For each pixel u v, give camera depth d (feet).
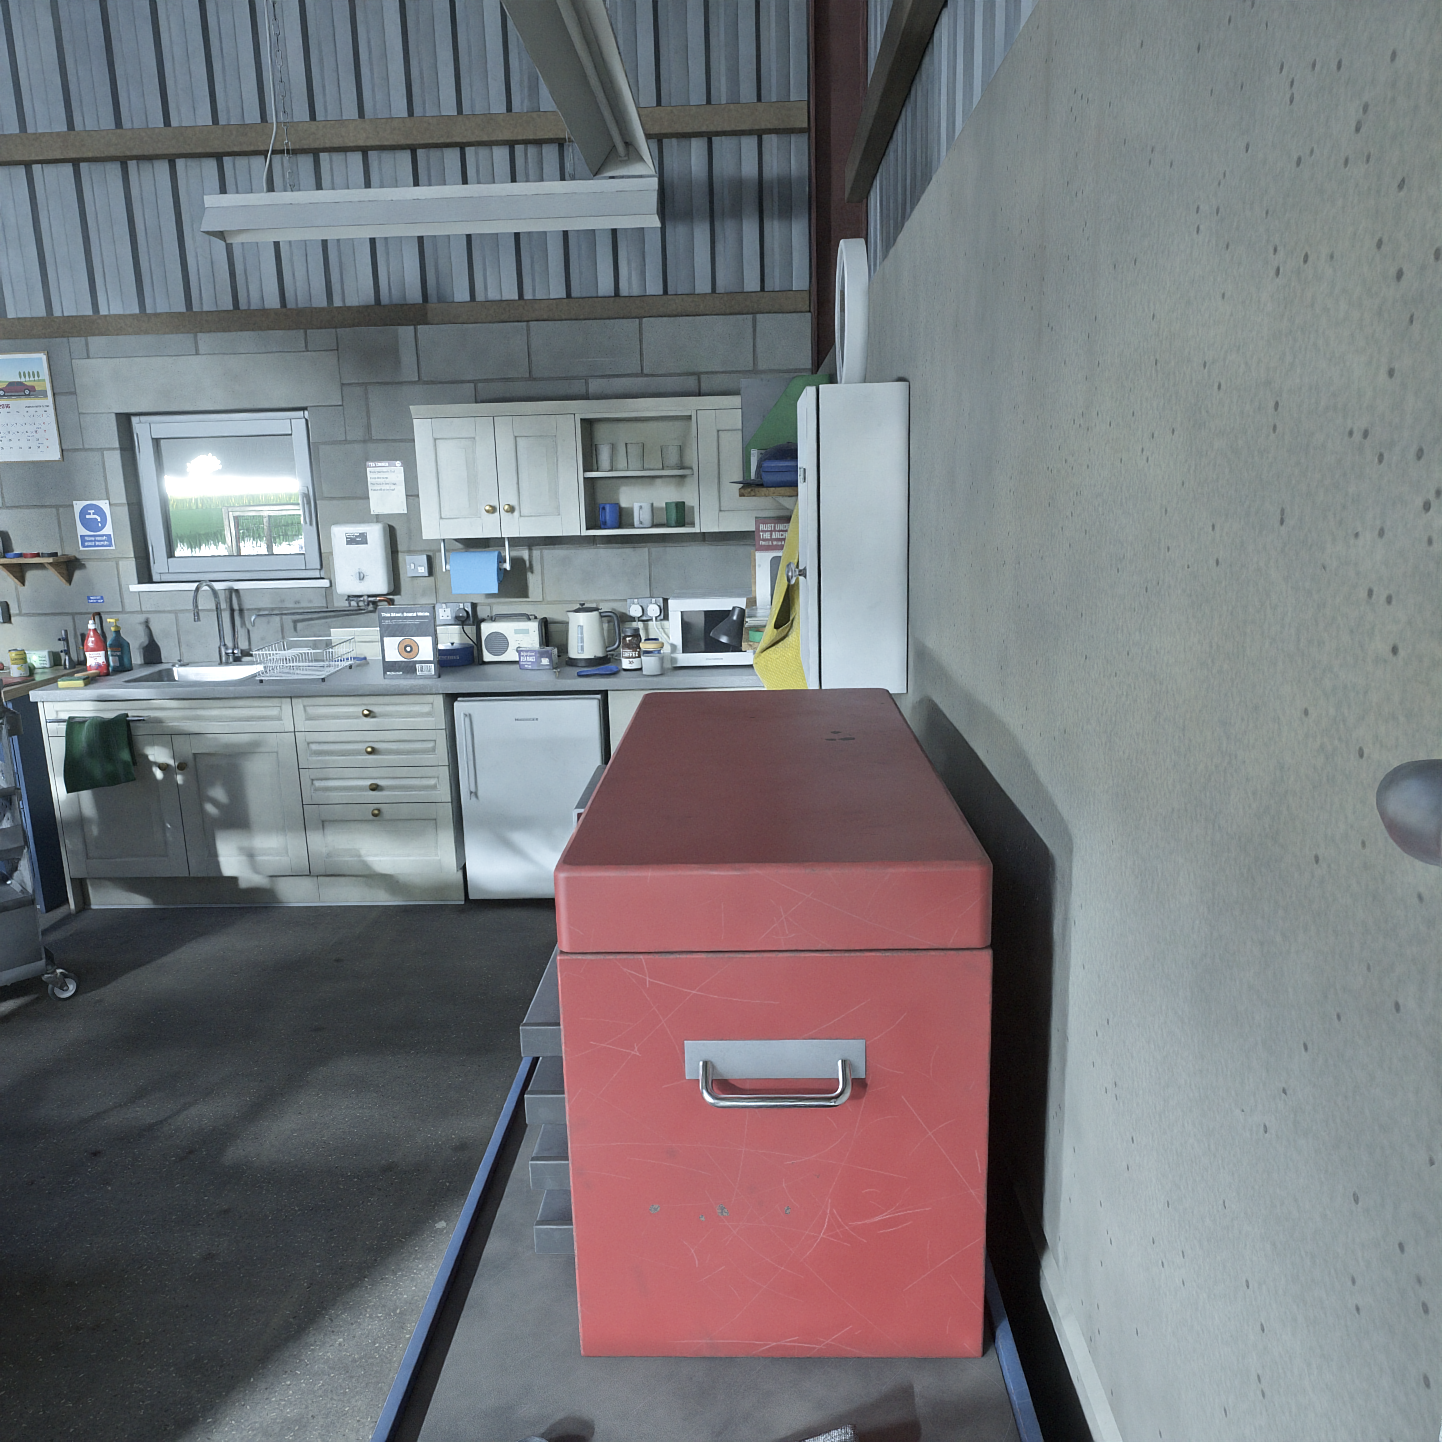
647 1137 2.745
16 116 15.107
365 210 12.380
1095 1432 2.617
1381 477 1.338
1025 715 3.174
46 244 15.508
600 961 2.652
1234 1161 1.802
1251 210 1.673
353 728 14.090
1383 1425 1.375
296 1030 11.445
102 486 15.449
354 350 14.945
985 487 3.669
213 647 15.867
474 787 14.189
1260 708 1.675
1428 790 0.786
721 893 2.606
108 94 15.008
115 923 14.412
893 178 11.216
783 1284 2.818
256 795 14.326
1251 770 1.711
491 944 13.428
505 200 12.346
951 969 2.625
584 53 8.354
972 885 2.580
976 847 2.671
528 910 14.453
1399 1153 1.328
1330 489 1.458
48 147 14.934
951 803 3.027
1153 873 2.152
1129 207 2.214
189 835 14.468
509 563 14.908
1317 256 1.480
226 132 14.816
